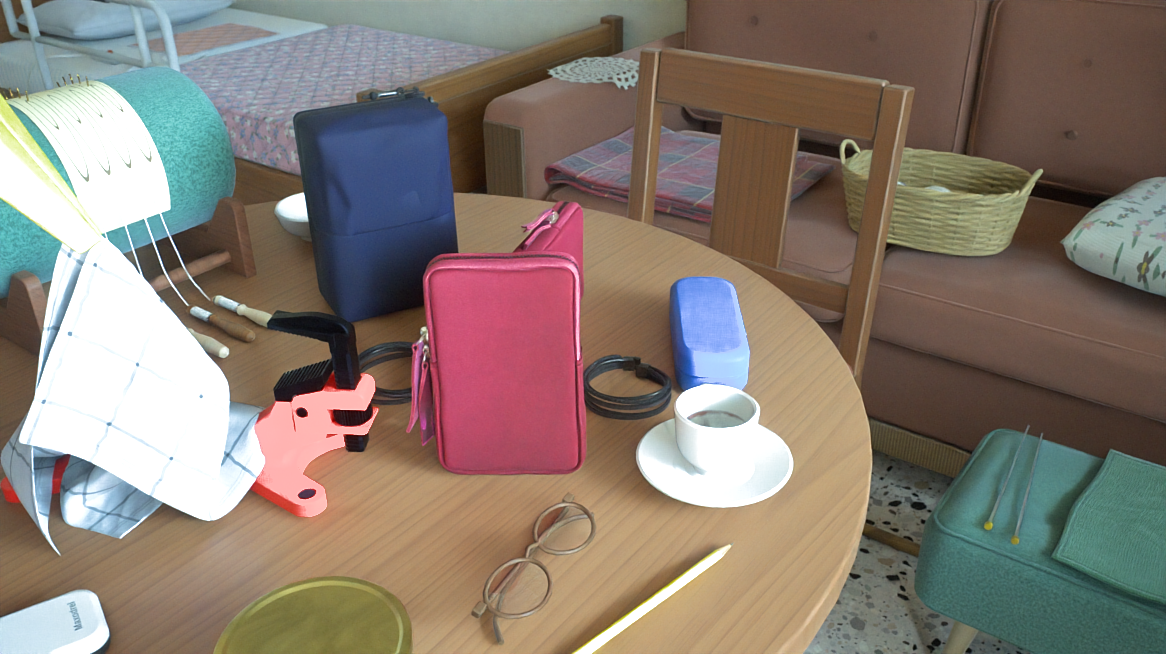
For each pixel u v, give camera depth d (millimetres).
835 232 1929
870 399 1911
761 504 739
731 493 730
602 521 726
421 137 938
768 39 2311
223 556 701
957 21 2048
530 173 2178
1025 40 1981
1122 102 1927
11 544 717
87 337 677
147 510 743
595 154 2239
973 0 2028
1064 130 2004
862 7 2141
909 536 1833
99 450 698
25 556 705
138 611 656
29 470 685
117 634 639
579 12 2963
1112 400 1595
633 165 1590
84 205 936
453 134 2442
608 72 2345
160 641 633
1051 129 2017
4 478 763
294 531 723
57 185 645
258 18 3600
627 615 635
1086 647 1320
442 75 2375
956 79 2101
